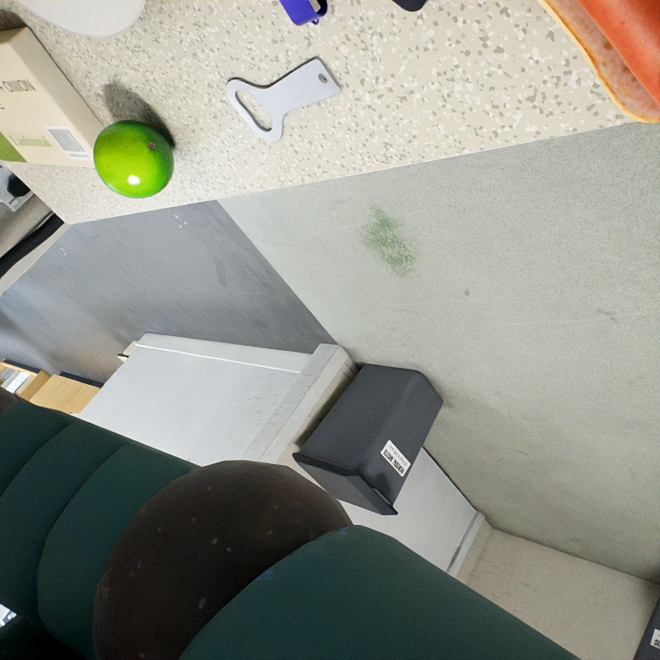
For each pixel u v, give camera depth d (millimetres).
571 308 1583
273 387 2753
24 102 513
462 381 2193
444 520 3020
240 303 2724
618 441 1958
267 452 2301
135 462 55
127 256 3020
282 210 1946
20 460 58
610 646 2629
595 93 269
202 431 2825
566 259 1457
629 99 225
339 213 1795
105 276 3458
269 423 2413
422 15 284
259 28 343
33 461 57
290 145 408
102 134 457
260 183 461
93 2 373
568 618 2789
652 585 2697
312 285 2230
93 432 59
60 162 569
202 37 373
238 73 381
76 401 6200
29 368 8233
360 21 304
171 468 54
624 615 2678
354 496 2241
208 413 2901
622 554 2637
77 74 480
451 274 1736
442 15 279
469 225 1541
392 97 330
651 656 2194
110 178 459
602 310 1528
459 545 3110
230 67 380
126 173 454
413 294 1920
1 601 57
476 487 2941
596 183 1250
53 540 52
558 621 2803
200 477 51
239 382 2937
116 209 644
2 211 1704
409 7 275
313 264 2107
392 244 1773
